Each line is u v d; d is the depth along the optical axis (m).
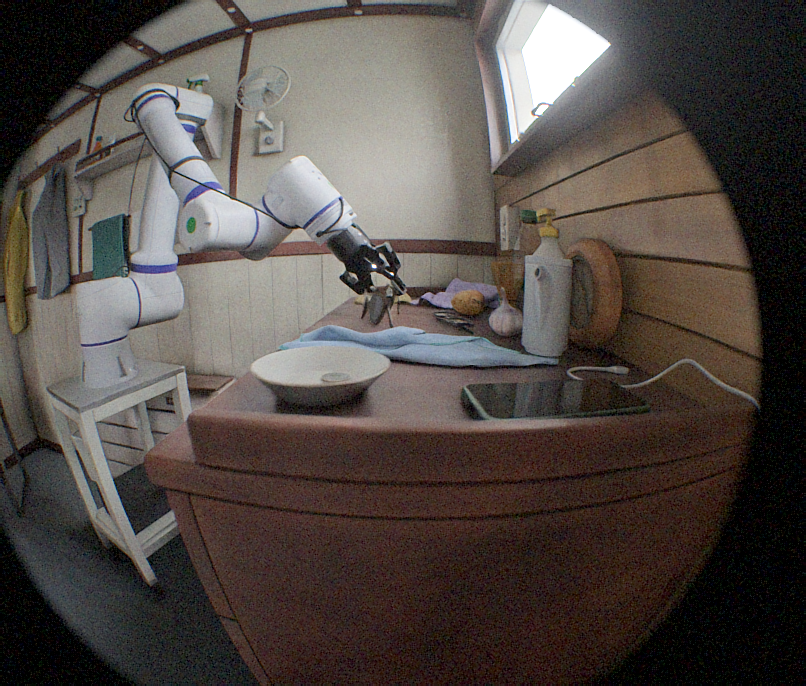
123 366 0.845
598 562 0.171
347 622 0.202
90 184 1.117
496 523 0.167
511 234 0.826
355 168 1.056
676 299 0.262
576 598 0.181
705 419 0.139
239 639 0.233
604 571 0.173
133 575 0.896
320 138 1.037
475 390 0.260
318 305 1.185
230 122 1.040
